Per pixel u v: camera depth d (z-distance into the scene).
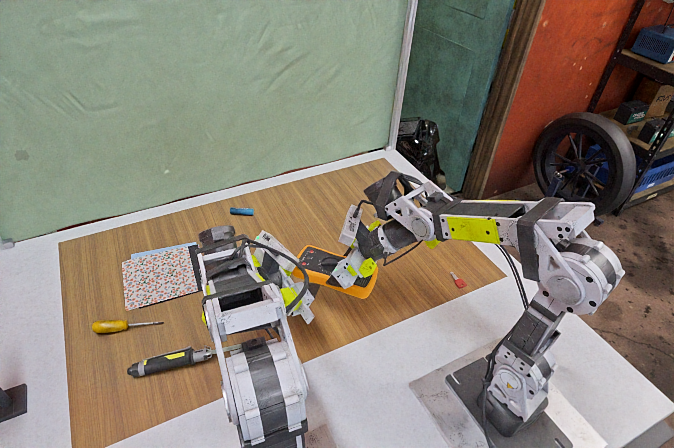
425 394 0.853
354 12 1.184
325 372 0.896
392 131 1.486
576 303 0.566
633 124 2.643
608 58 2.468
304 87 1.254
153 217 1.229
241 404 0.412
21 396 0.825
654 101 2.636
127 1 0.935
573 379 0.904
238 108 1.201
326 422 0.821
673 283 2.302
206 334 0.952
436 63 2.575
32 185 1.077
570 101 2.554
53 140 1.038
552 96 2.448
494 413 0.790
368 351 0.936
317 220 1.242
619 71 2.593
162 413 0.821
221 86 1.141
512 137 2.512
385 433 0.810
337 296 1.042
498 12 2.130
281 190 1.339
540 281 0.603
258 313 0.435
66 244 1.138
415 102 2.842
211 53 1.078
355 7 1.177
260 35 1.103
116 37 0.965
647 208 2.770
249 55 1.121
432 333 0.976
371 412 0.838
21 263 1.086
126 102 1.056
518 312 1.027
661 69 2.258
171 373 0.882
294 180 1.382
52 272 1.068
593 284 0.544
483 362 0.899
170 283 1.048
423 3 2.508
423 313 1.015
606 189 2.303
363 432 0.810
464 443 0.787
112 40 0.965
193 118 1.156
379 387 0.876
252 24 1.077
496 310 1.029
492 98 2.379
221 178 1.309
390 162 1.476
